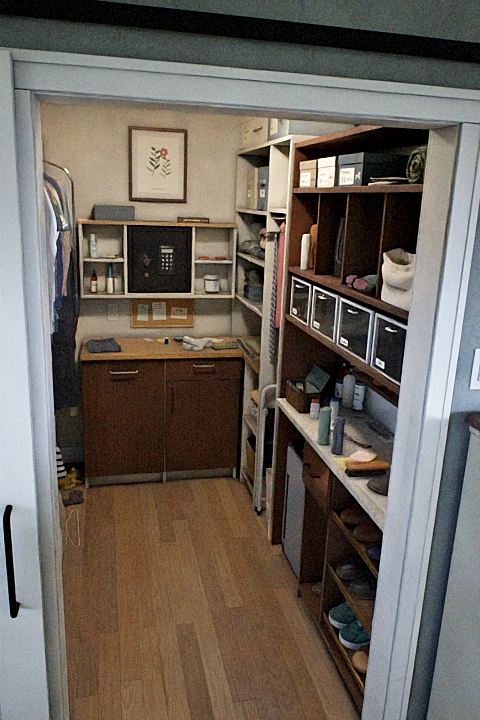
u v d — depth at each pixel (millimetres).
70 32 1160
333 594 2476
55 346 3489
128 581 2869
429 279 1524
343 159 2187
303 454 2611
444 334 1514
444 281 1474
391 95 1321
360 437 2531
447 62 1342
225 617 2648
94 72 1176
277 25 1199
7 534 1289
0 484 1310
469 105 1367
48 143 3551
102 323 3910
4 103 1114
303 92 1277
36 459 1362
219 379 3756
